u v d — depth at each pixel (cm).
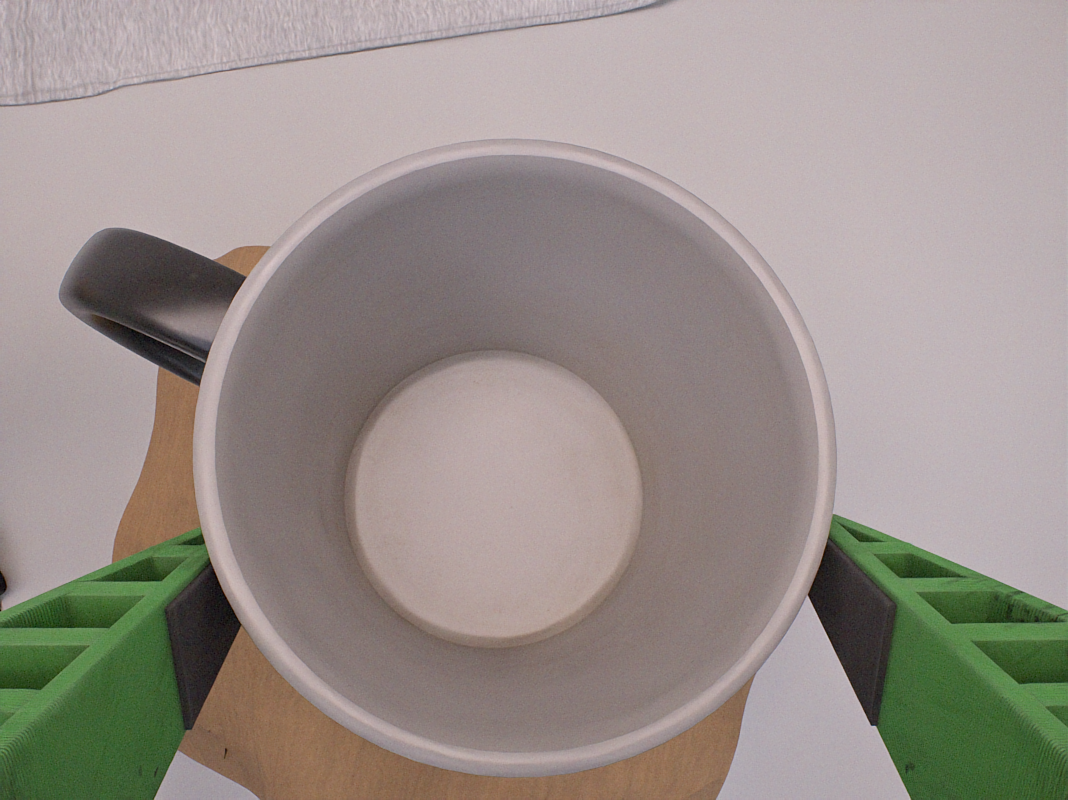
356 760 24.5
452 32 36.9
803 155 37.2
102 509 33.5
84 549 33.2
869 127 37.6
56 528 33.3
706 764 27.3
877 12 38.4
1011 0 38.9
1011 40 38.6
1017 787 7.3
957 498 35.4
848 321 36.2
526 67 37.1
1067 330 36.7
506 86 37.0
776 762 33.5
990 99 38.1
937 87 38.0
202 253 35.2
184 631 10.1
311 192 35.8
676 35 37.7
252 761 25.5
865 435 35.6
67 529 33.3
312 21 36.4
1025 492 35.6
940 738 8.7
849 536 11.9
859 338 36.2
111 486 33.6
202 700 10.6
